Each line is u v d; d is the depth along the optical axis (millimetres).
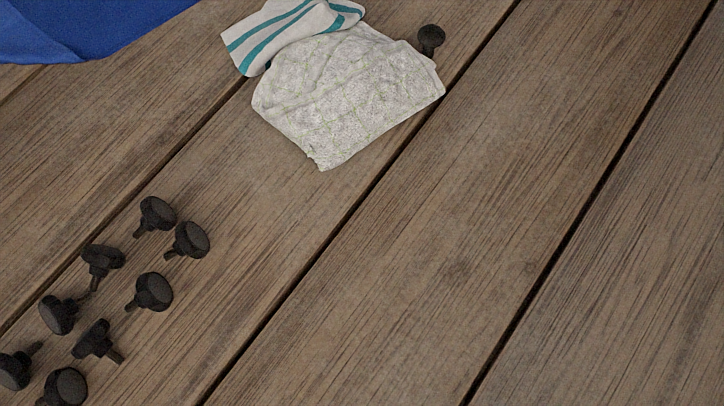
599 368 583
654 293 613
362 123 636
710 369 583
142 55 726
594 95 709
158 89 707
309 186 661
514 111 699
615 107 702
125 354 588
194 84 710
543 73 721
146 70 718
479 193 658
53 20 746
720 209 650
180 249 609
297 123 640
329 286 615
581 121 695
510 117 696
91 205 648
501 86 713
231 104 702
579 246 633
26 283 614
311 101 643
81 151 674
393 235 638
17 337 594
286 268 624
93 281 605
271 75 666
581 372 582
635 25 750
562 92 710
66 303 584
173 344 592
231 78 714
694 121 694
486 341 594
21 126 686
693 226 642
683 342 593
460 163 672
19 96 702
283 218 646
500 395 573
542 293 612
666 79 756
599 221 644
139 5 755
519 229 641
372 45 672
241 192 658
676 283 617
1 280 615
